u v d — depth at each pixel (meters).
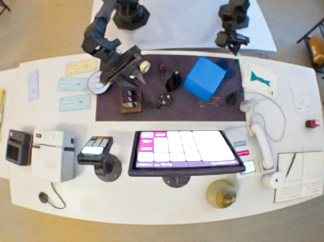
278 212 1.465
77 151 0.775
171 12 1.018
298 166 0.783
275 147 0.804
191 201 0.759
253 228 1.439
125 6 0.890
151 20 1.004
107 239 1.394
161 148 0.558
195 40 0.991
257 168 0.692
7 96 0.831
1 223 1.331
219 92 0.834
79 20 1.704
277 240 1.414
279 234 1.425
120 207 0.745
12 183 0.733
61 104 0.803
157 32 0.992
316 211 1.461
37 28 1.688
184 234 1.425
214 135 0.635
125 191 0.757
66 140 0.687
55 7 1.738
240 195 0.766
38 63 0.833
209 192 0.729
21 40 1.662
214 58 0.860
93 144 0.624
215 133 0.648
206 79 0.719
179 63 0.849
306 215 1.456
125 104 0.734
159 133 0.645
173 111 0.814
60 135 0.657
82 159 0.541
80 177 0.758
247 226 1.443
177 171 0.465
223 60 0.850
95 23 0.478
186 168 0.472
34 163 0.633
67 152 0.698
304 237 1.411
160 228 1.429
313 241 1.396
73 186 0.751
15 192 0.726
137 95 0.787
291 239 1.412
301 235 1.416
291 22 1.819
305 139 0.816
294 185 0.767
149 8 1.019
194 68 0.724
